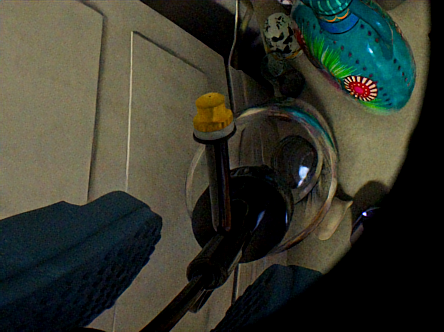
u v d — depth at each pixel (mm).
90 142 240
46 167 206
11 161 192
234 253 63
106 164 241
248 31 754
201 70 405
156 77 332
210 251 64
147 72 326
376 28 146
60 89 247
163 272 212
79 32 290
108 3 340
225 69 476
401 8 259
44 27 266
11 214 172
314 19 234
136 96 299
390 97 166
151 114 300
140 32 353
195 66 399
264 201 76
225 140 59
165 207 253
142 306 180
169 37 388
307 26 247
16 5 257
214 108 60
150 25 373
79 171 221
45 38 261
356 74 192
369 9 151
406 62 152
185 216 263
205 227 87
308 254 235
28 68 237
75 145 230
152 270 208
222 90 421
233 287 260
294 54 381
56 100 239
